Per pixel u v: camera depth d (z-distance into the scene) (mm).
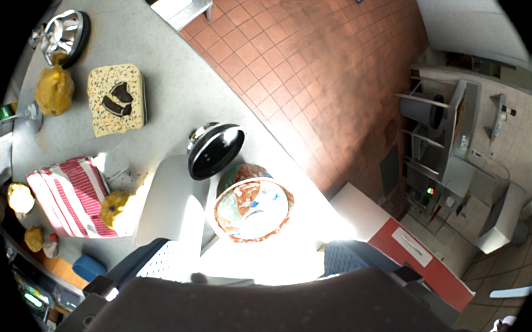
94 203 153
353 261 61
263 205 182
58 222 116
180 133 185
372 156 2044
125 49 102
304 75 1210
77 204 138
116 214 133
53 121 77
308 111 1389
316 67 1203
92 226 164
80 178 128
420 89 1669
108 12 59
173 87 155
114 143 149
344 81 1354
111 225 127
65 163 103
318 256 495
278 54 1055
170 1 370
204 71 160
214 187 241
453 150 1610
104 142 141
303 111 1373
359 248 64
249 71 1057
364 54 1263
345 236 78
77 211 141
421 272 882
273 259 366
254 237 214
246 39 921
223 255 297
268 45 995
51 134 81
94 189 147
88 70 86
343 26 1052
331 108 1454
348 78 1350
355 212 1732
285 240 373
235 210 173
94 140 131
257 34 924
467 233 2013
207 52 880
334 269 77
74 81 79
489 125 793
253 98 1173
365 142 1855
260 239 220
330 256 84
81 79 85
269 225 203
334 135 1622
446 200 1743
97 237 185
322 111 1437
